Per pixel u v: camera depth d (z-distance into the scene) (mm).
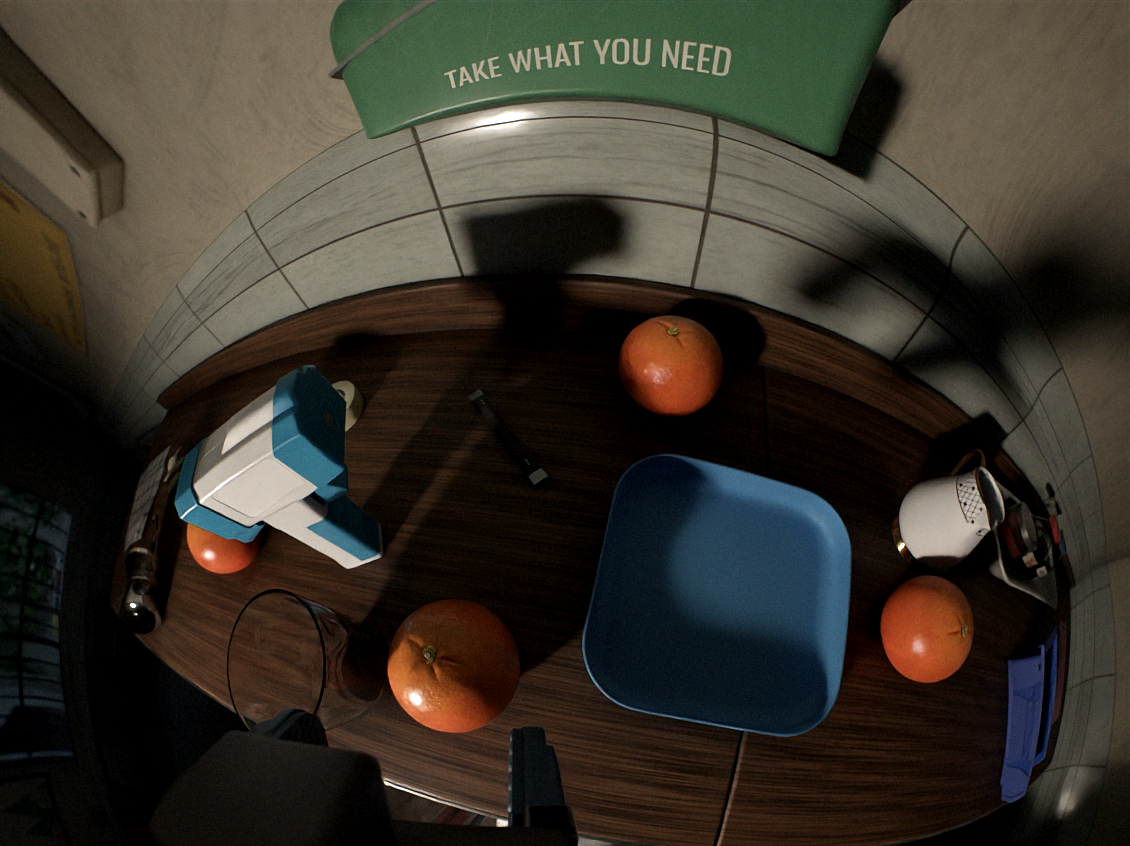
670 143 87
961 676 228
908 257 85
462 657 182
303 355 322
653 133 77
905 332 176
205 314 185
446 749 246
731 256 189
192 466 115
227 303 194
